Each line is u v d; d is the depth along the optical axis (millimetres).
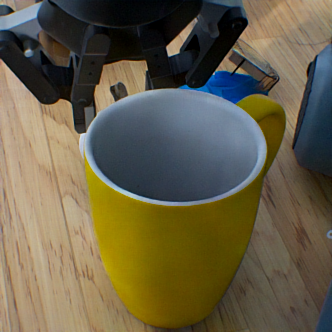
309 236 471
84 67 401
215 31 403
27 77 408
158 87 434
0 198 490
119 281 390
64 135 539
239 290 438
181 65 437
